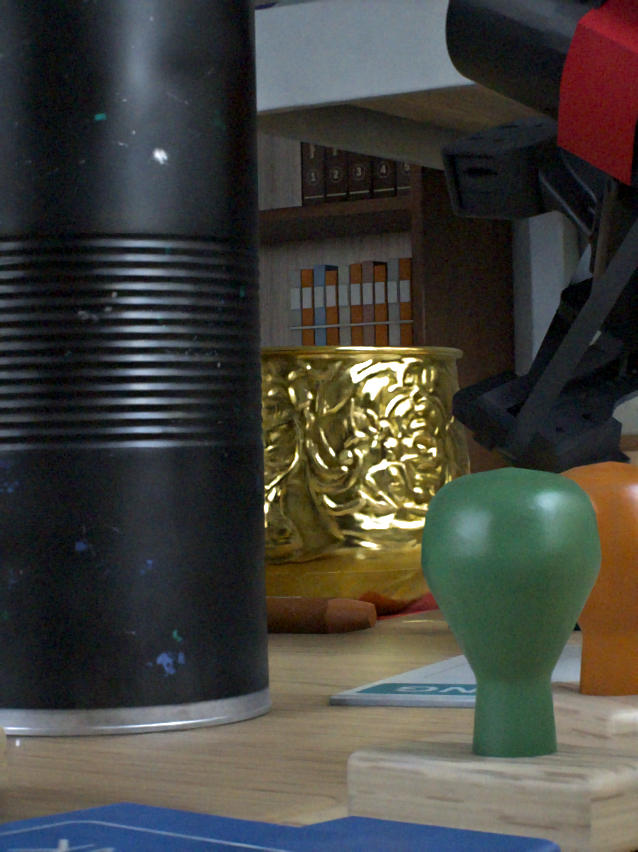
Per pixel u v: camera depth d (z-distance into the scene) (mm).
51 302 525
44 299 526
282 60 2481
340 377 854
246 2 562
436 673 631
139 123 530
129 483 528
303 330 3363
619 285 662
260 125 2640
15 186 526
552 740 349
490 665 346
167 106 534
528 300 3412
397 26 2394
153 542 530
